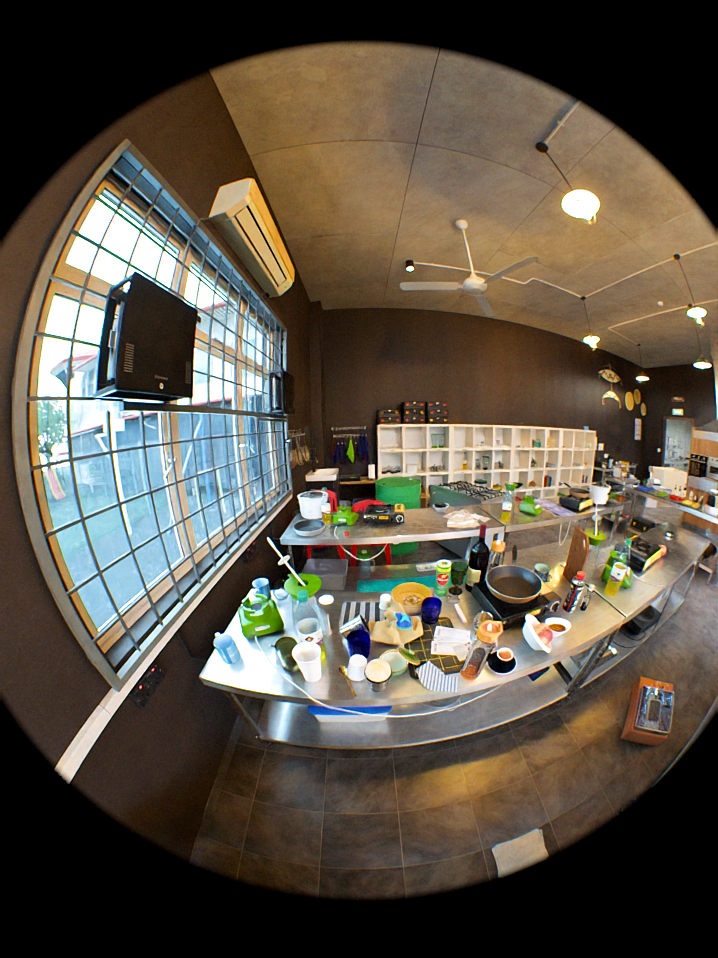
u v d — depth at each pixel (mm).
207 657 805
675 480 2694
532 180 725
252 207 758
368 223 1704
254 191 682
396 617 888
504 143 459
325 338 3902
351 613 984
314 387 3703
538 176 652
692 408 2333
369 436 4219
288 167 882
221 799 311
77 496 343
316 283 2890
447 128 472
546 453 4007
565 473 4214
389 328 3881
